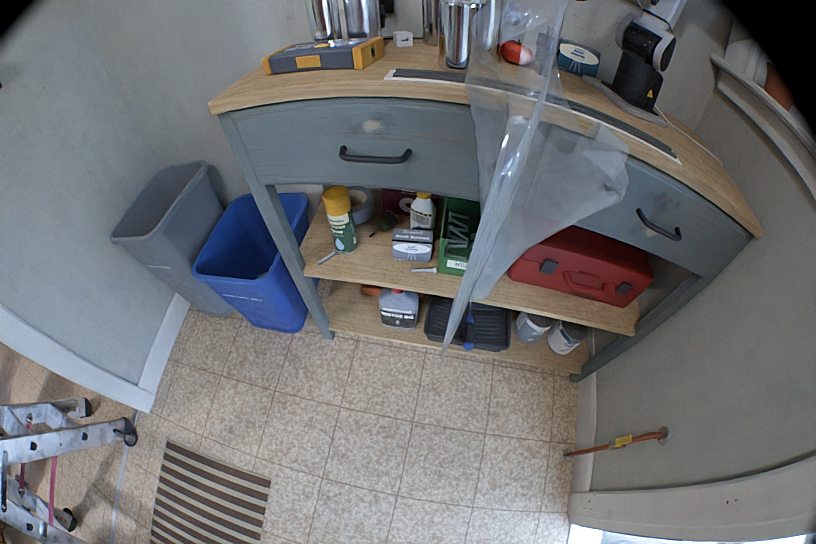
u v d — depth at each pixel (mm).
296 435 1009
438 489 907
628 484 569
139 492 921
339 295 1104
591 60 295
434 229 792
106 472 951
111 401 1095
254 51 487
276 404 1058
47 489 880
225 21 389
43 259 494
